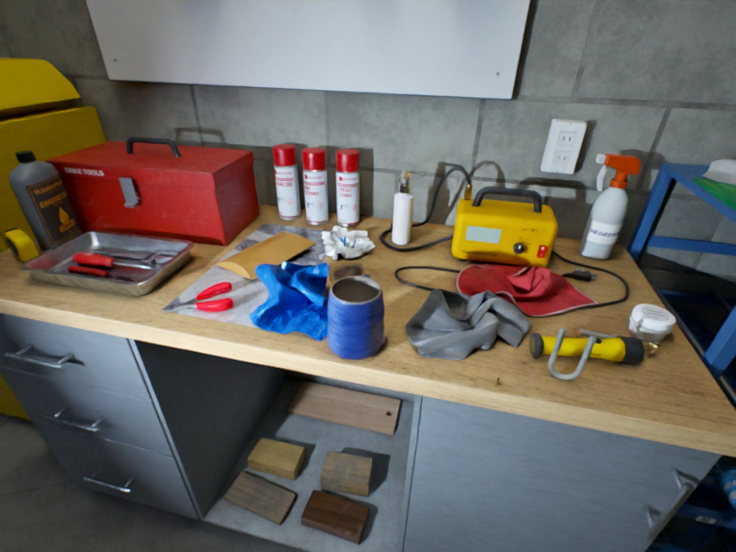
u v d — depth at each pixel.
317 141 1.103
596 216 0.930
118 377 0.867
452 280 0.878
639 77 0.858
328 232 1.032
